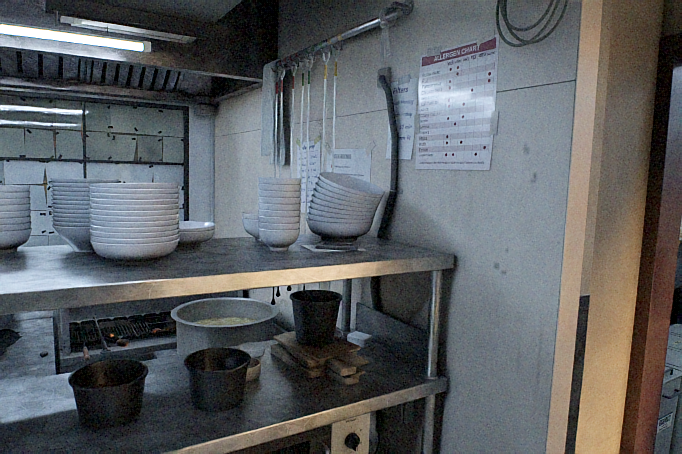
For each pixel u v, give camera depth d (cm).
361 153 167.2
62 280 85.0
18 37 170.1
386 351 150.4
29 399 111.0
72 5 141.3
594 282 151.3
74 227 108.3
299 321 137.0
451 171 131.0
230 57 211.7
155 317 288.1
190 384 109.7
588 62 100.7
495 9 116.4
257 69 218.8
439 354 137.1
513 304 114.8
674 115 157.8
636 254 163.6
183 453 94.3
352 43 170.2
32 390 115.6
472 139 123.9
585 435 158.9
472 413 126.9
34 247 117.7
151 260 102.2
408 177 146.5
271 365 136.8
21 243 109.3
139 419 104.4
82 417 100.6
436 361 130.9
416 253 127.5
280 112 202.7
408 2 143.1
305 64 182.9
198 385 107.6
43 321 261.9
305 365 129.5
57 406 108.4
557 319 104.8
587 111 102.2
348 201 137.7
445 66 131.5
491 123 118.4
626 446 170.7
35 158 260.6
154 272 94.2
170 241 101.9
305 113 201.9
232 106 278.4
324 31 186.6
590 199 106.8
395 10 137.9
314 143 195.6
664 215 161.2
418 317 144.4
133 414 104.2
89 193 98.2
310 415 109.3
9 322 257.9
